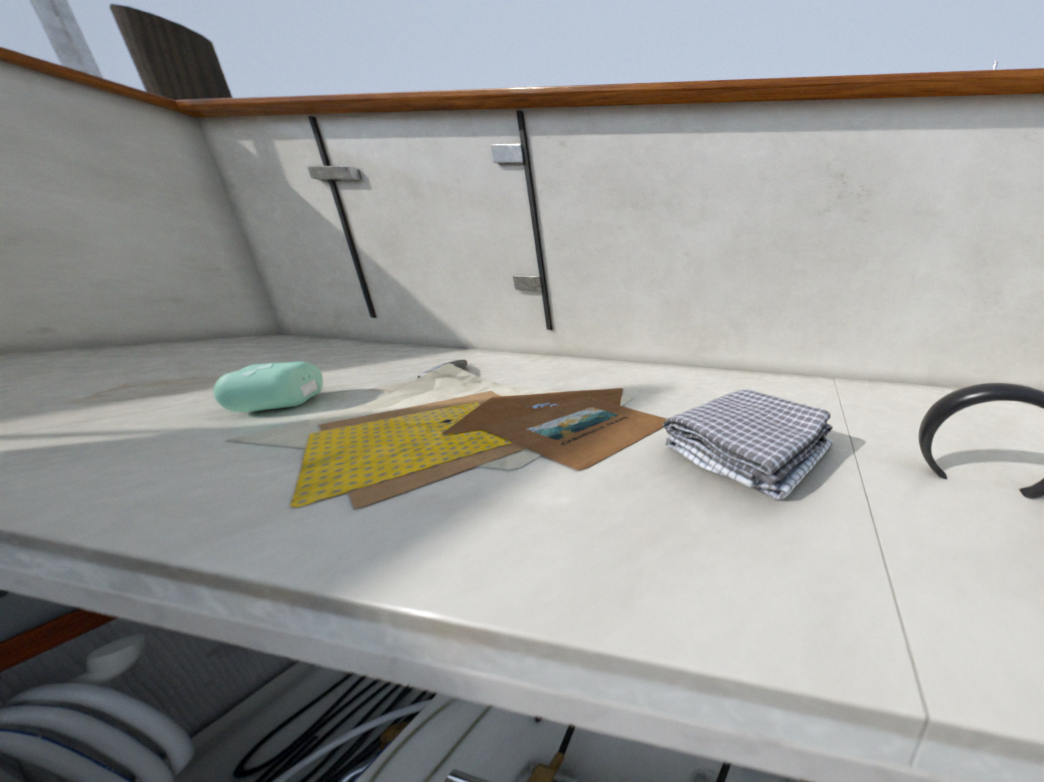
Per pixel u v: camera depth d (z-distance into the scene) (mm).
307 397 456
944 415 319
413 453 338
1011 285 645
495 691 192
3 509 240
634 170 682
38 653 458
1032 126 566
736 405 402
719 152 649
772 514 275
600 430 417
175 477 285
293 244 861
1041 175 585
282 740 741
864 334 716
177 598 215
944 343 697
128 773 648
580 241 745
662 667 162
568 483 304
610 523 255
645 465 341
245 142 792
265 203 835
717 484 314
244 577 196
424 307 861
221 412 418
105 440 339
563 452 357
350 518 247
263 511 250
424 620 180
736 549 236
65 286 673
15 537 222
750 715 163
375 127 734
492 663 183
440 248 802
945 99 572
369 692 834
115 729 489
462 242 788
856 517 276
